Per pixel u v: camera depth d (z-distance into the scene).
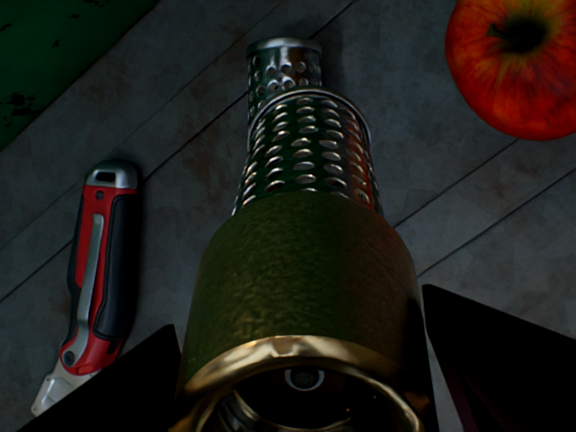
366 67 0.402
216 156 0.437
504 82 0.316
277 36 0.420
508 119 0.325
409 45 0.393
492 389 0.127
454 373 0.150
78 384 0.455
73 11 0.421
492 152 0.376
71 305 0.450
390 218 0.396
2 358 0.496
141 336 0.455
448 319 0.147
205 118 0.437
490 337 0.134
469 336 0.136
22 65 0.438
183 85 0.446
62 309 0.478
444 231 0.381
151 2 0.449
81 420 0.129
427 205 0.385
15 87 0.451
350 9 0.406
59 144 0.481
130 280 0.448
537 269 0.366
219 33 0.438
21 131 0.492
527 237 0.369
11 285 0.491
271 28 0.421
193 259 0.441
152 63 0.455
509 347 0.129
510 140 0.373
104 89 0.469
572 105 0.314
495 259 0.374
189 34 0.445
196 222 0.441
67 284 0.452
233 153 0.433
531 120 0.321
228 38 0.435
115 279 0.439
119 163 0.444
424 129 0.389
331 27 0.411
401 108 0.394
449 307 0.149
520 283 0.369
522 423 0.115
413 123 0.392
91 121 0.472
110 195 0.442
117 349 0.453
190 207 0.443
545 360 0.123
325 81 0.411
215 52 0.438
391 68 0.397
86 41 0.449
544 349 0.127
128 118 0.461
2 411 0.496
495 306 0.374
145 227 0.455
